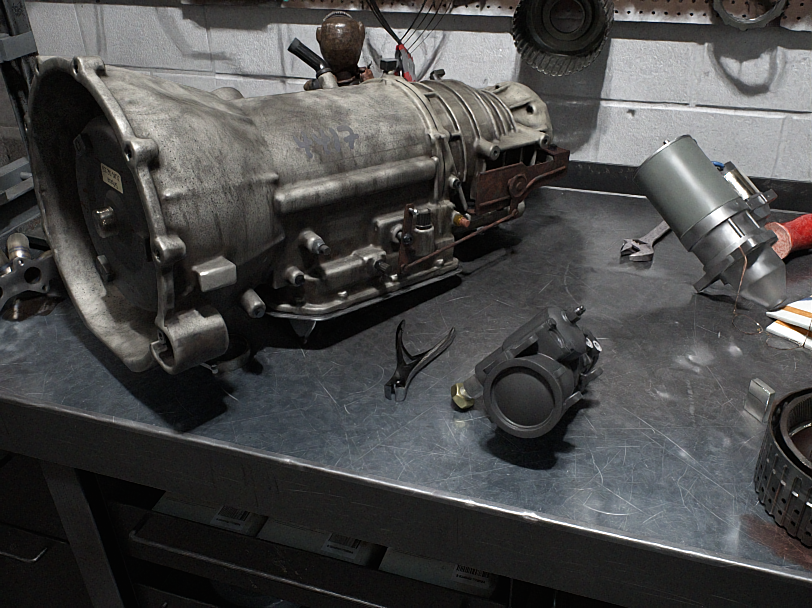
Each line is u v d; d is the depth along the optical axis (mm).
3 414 1269
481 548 1056
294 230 1224
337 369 1283
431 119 1389
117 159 1090
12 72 1952
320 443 1128
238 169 1102
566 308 1113
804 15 1529
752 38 1607
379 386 1241
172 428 1166
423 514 1059
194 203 1025
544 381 1012
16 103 1978
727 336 1334
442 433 1139
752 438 1111
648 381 1232
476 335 1358
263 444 1130
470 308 1435
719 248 1372
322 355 1319
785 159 1708
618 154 1822
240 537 1292
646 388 1217
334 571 1254
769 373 1241
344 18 1580
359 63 1917
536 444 1113
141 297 1190
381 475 1068
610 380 1237
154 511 1342
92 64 1014
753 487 1030
